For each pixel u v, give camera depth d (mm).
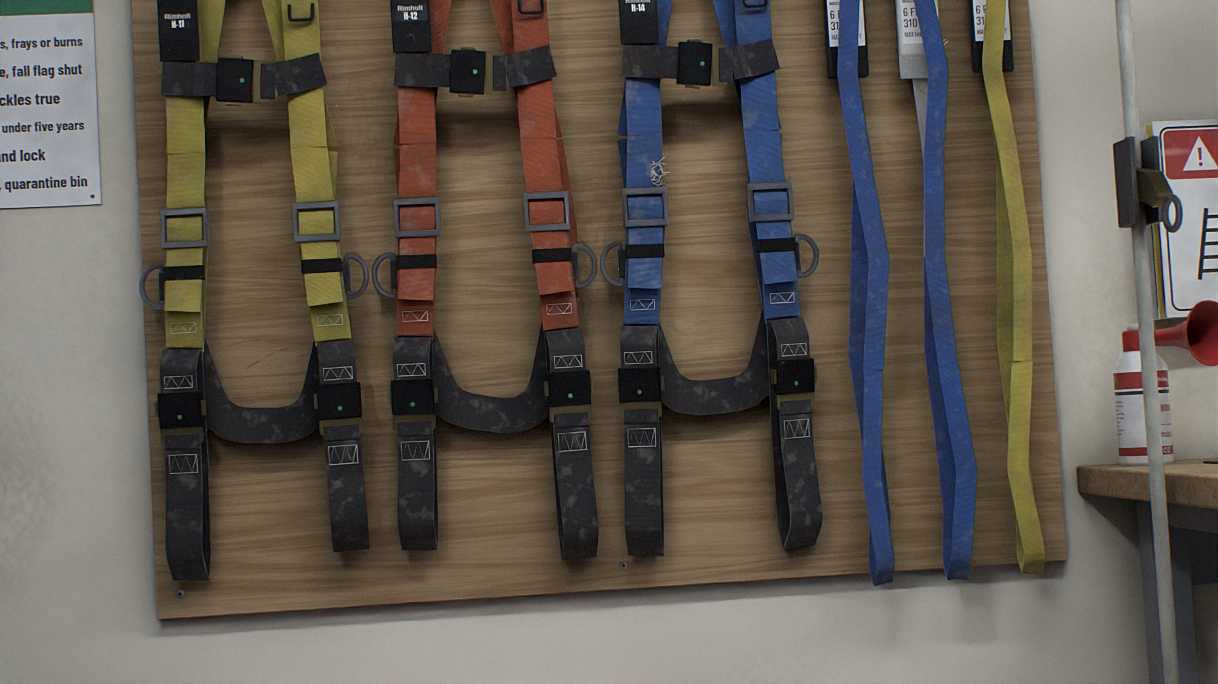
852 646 2016
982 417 2025
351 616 1968
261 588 1943
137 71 1964
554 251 1928
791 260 1958
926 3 1981
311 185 1910
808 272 1969
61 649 1939
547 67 1938
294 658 1960
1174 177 2020
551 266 1928
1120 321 2066
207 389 1923
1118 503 2053
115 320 1964
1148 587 1996
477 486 1970
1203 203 2022
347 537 1902
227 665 1953
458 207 1986
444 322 1977
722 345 2004
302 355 1962
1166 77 2088
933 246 1963
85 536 1948
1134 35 2088
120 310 1966
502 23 1964
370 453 1962
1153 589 1981
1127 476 1884
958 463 1954
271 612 1961
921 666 2022
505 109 1997
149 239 1954
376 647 1969
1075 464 2051
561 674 1985
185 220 1898
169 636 1950
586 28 2011
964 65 2048
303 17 1917
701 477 1993
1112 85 2082
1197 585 2056
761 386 1980
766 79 1969
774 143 1969
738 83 1990
